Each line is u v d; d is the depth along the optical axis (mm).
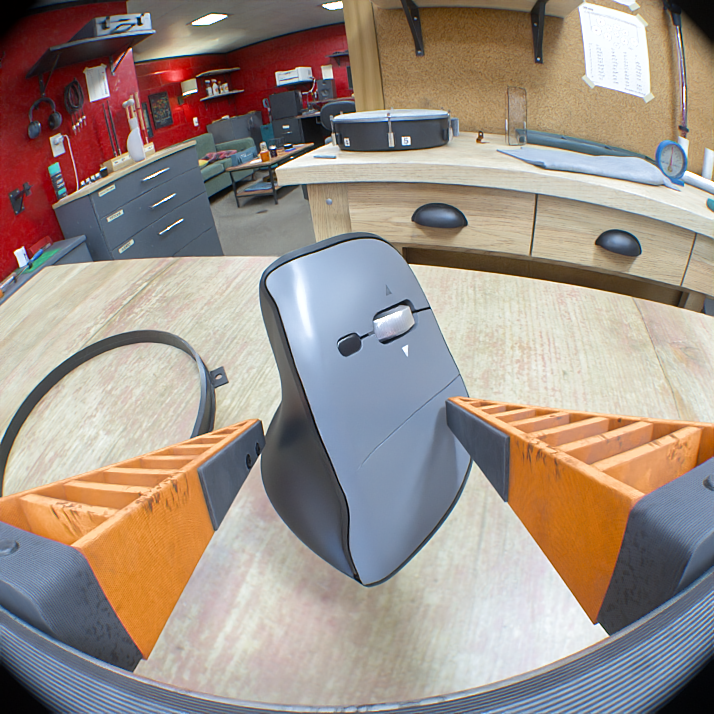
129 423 254
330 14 2719
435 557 162
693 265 448
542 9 453
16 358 365
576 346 266
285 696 108
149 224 1412
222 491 79
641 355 246
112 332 367
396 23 705
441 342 140
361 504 100
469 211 585
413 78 818
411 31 667
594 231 514
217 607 146
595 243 525
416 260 1230
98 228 1169
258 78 3966
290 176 625
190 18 1820
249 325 338
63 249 1019
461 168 520
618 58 526
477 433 89
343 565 106
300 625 140
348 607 146
